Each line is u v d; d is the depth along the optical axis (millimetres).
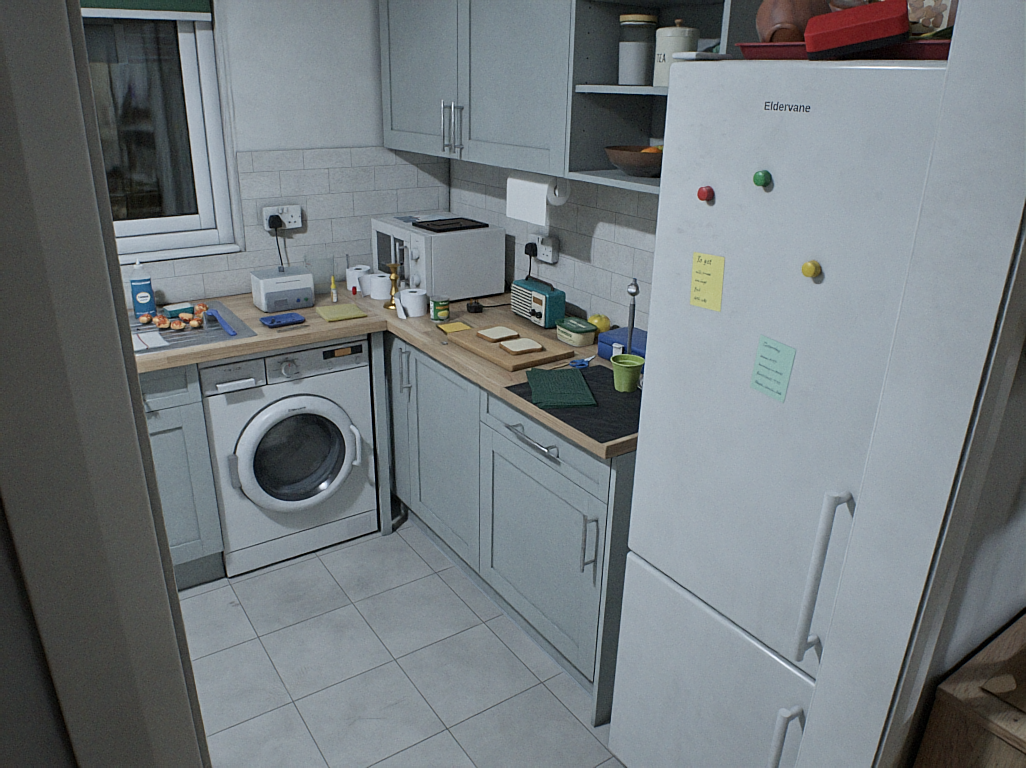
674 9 2091
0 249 301
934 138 924
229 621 2516
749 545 1446
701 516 1540
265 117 2802
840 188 1146
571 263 2719
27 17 283
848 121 1113
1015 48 822
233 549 2690
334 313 2695
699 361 1463
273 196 2905
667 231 1465
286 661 2348
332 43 2852
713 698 1615
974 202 894
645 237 2382
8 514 334
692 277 1434
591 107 2109
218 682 2255
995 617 1301
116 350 344
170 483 2458
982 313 912
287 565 2820
